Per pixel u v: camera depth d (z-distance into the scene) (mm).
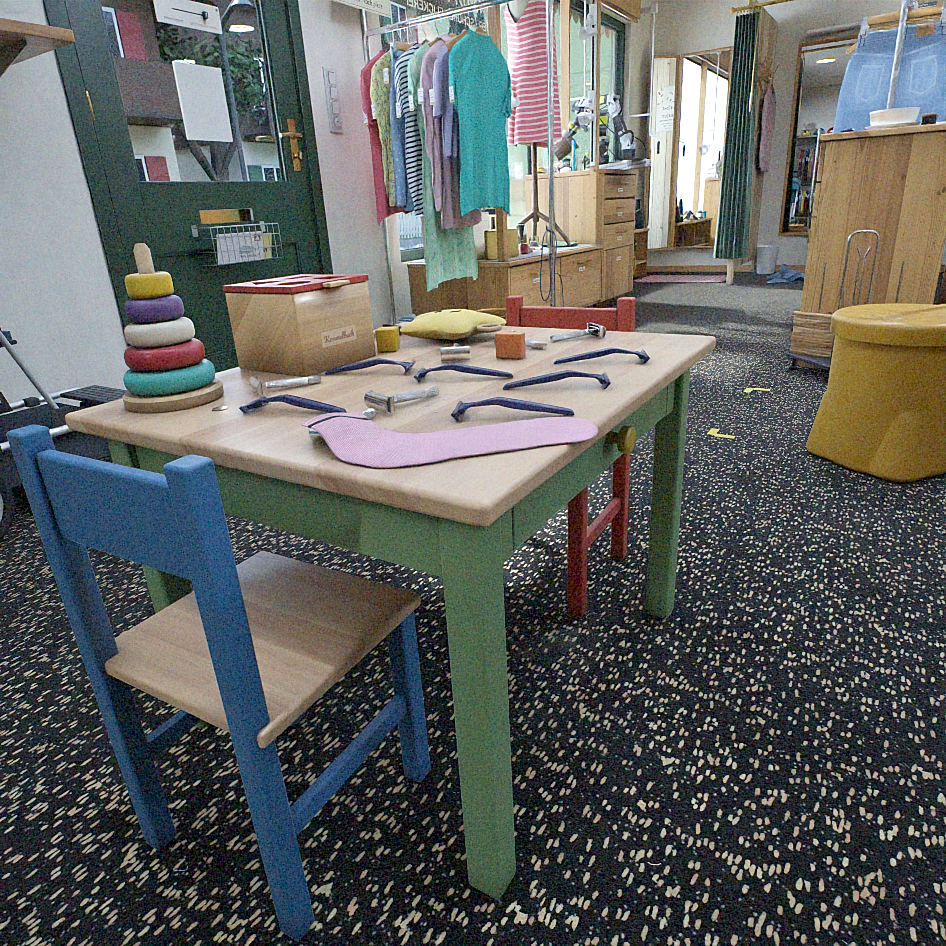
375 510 617
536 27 3595
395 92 2845
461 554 560
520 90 3693
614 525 1357
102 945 692
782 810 799
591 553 1413
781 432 2052
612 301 4727
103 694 705
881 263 2517
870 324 1588
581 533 1130
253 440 666
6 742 981
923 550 1345
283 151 2846
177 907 728
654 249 6533
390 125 2939
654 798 826
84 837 819
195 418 755
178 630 743
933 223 2389
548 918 694
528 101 3716
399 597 781
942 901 685
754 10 4725
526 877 738
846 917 676
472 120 2767
